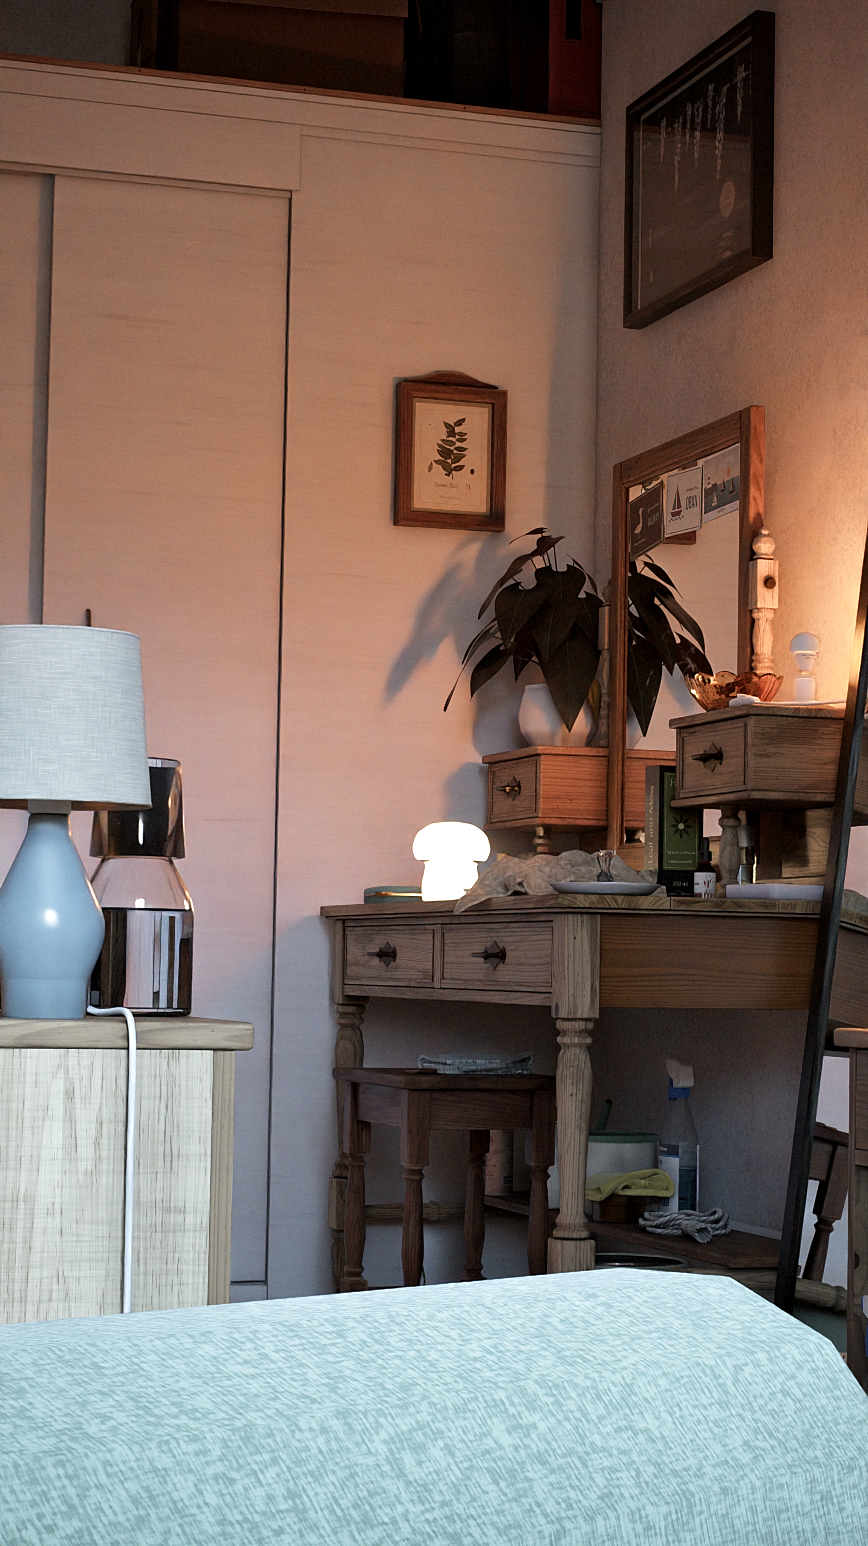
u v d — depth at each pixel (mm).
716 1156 4805
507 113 5442
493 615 5392
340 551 5307
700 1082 4880
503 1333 384
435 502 5354
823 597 4493
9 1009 2240
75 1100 2184
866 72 4418
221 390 5268
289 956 5235
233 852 5226
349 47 5459
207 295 5270
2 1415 293
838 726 4215
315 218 5329
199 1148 2211
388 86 5470
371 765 5302
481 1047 5337
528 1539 344
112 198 5225
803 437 4585
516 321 5439
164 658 5207
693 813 4475
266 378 5295
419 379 5362
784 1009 4163
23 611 5164
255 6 5427
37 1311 2167
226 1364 332
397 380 5360
